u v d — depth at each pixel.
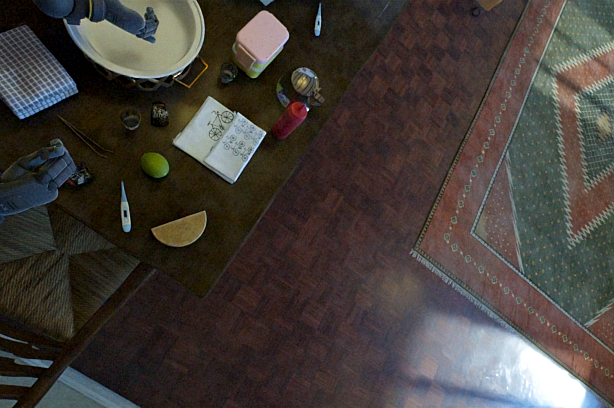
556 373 2.467
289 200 1.888
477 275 2.315
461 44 2.606
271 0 1.153
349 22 1.270
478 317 2.271
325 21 1.230
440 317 2.155
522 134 2.711
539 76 2.908
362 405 1.871
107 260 1.132
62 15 0.720
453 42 2.576
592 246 2.835
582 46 3.232
